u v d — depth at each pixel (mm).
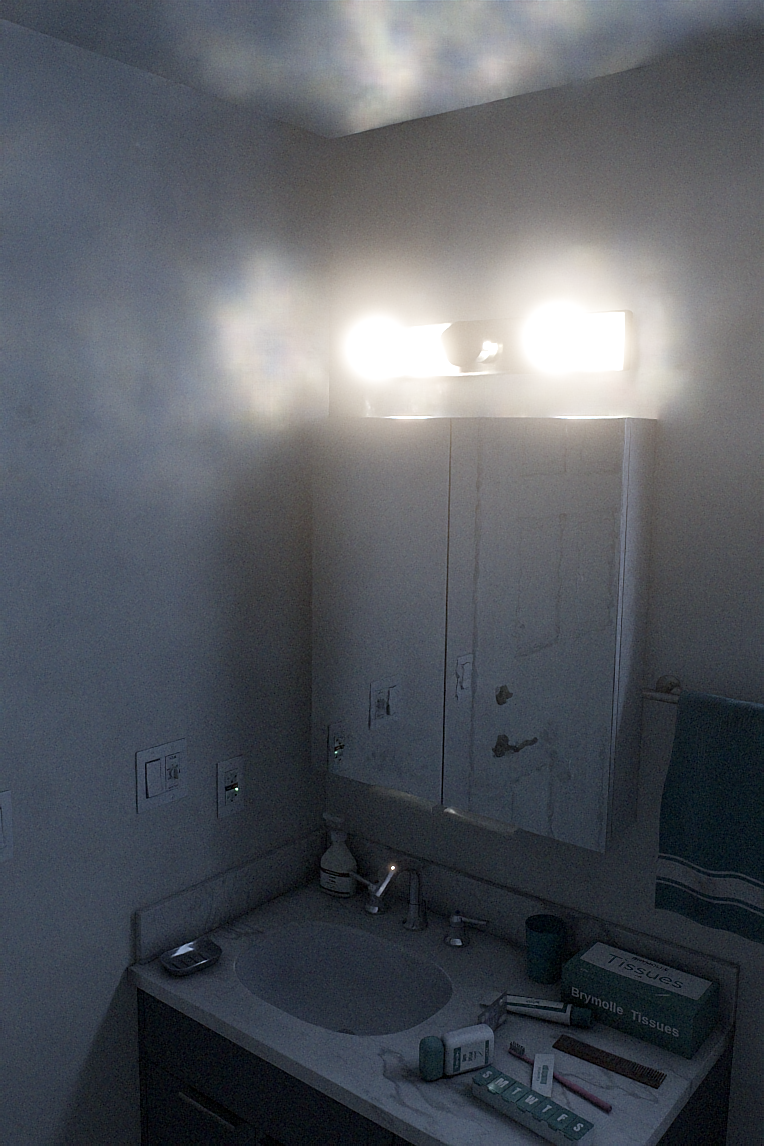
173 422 1742
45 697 1588
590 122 1640
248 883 1970
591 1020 1587
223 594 1876
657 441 1620
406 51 1529
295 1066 1507
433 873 1977
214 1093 1673
